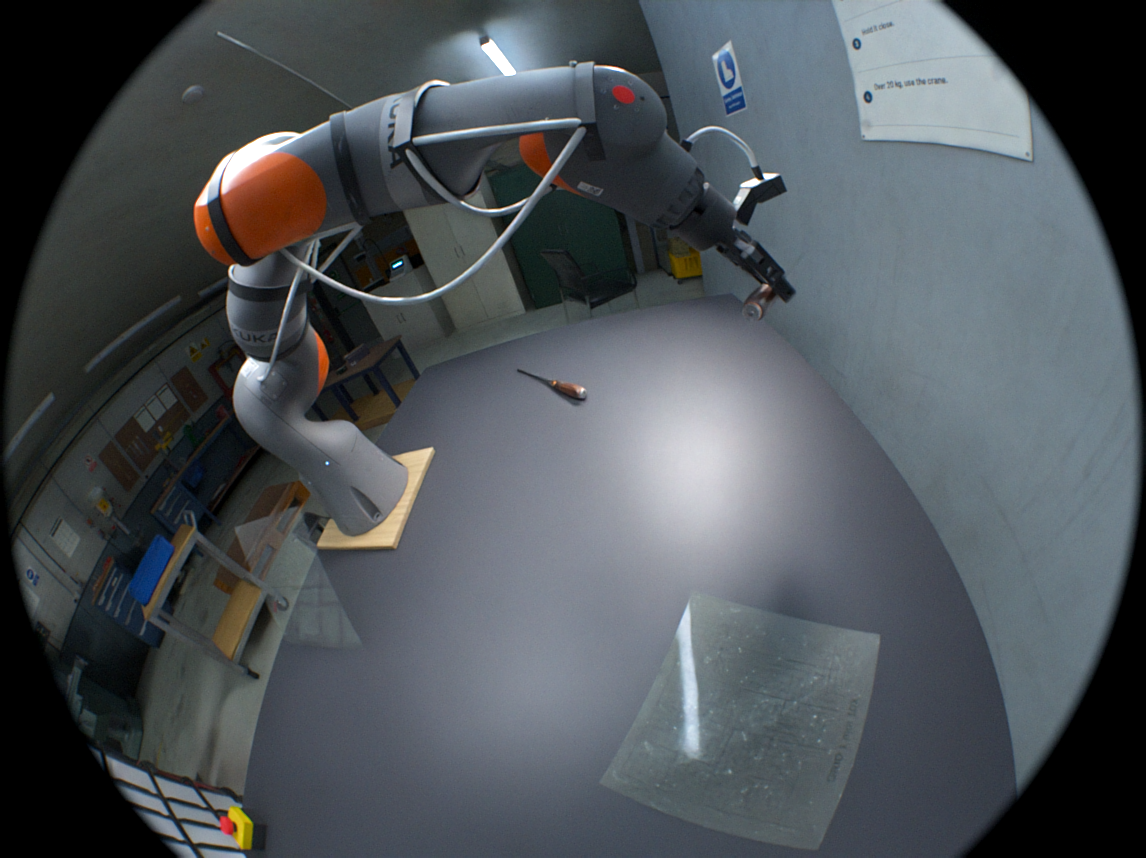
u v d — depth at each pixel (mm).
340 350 5033
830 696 232
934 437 409
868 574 313
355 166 189
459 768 276
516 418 819
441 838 194
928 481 434
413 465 772
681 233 314
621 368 858
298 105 870
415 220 3091
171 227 877
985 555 254
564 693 340
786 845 118
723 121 852
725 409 636
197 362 2698
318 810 196
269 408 433
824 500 420
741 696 277
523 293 3974
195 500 2254
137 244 637
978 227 173
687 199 268
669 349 867
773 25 290
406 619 471
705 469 543
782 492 460
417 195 245
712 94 802
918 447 464
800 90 395
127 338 1202
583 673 356
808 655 280
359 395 3733
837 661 257
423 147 198
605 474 602
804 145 517
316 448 529
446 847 183
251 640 1274
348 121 161
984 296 214
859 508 385
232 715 838
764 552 402
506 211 302
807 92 379
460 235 3256
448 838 194
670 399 708
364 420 2798
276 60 412
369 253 3494
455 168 224
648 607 401
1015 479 199
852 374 693
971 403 296
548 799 236
